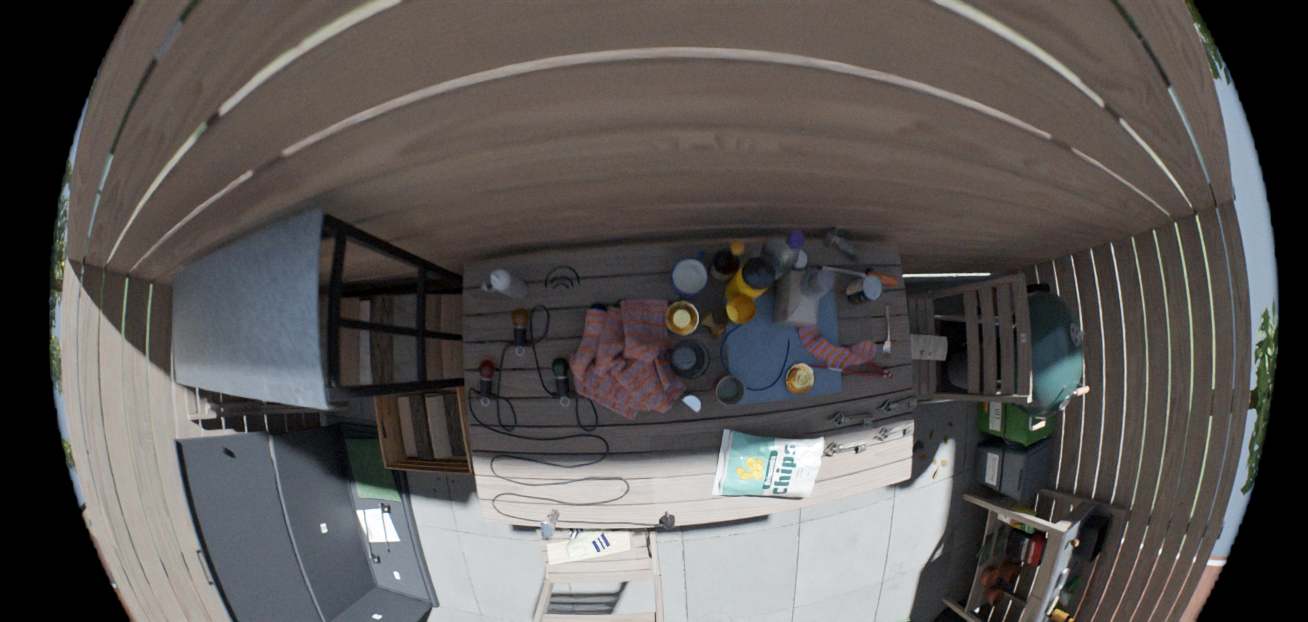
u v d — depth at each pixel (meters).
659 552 1.539
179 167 0.179
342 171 0.413
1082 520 0.749
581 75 0.352
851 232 0.986
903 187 0.656
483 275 0.931
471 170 0.524
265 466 0.915
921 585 1.509
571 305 0.927
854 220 0.882
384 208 0.580
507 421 0.888
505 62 0.307
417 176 0.500
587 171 0.591
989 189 0.603
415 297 1.038
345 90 0.260
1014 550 1.209
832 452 0.886
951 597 1.487
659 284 0.939
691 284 0.935
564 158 0.538
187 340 0.404
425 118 0.364
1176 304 0.445
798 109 0.430
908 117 0.411
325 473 1.303
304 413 1.380
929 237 1.015
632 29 0.289
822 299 0.944
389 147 0.399
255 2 0.089
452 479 1.550
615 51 0.320
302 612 0.770
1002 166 0.490
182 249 0.376
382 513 1.467
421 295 0.791
